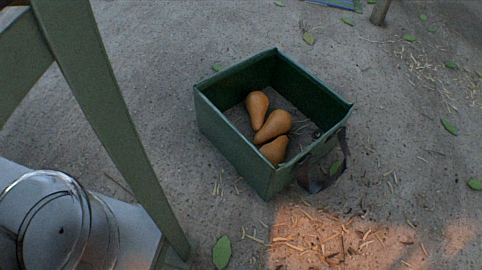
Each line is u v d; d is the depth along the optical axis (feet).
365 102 2.891
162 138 2.539
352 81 3.073
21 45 0.370
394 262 1.909
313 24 3.573
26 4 0.484
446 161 2.469
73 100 2.807
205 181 2.299
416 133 2.668
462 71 3.373
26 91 0.404
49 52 0.438
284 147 2.370
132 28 3.602
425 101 2.954
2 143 2.433
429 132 2.681
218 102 2.584
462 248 1.936
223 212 2.149
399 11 4.227
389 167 2.422
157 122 2.646
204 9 3.859
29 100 2.799
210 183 2.291
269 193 2.072
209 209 2.159
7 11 4.100
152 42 3.404
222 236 2.035
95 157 2.392
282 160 2.263
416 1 4.578
